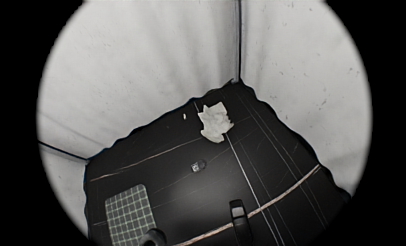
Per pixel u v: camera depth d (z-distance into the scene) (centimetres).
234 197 37.2
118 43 30.7
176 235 33.3
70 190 40.2
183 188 42.1
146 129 60.9
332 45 17.7
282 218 30.0
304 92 31.3
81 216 38.1
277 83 42.4
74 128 40.4
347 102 21.0
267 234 28.5
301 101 34.1
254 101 56.4
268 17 28.5
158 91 51.6
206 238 31.5
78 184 47.1
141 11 27.2
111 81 37.8
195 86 58.2
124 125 57.5
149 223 36.5
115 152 57.1
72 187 42.6
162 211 38.6
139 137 59.1
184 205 38.7
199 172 44.3
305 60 26.2
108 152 58.1
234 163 43.4
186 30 36.9
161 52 39.7
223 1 34.1
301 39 24.5
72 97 33.0
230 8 37.2
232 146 47.1
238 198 36.8
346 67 17.4
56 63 23.8
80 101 36.0
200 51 46.5
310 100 30.7
